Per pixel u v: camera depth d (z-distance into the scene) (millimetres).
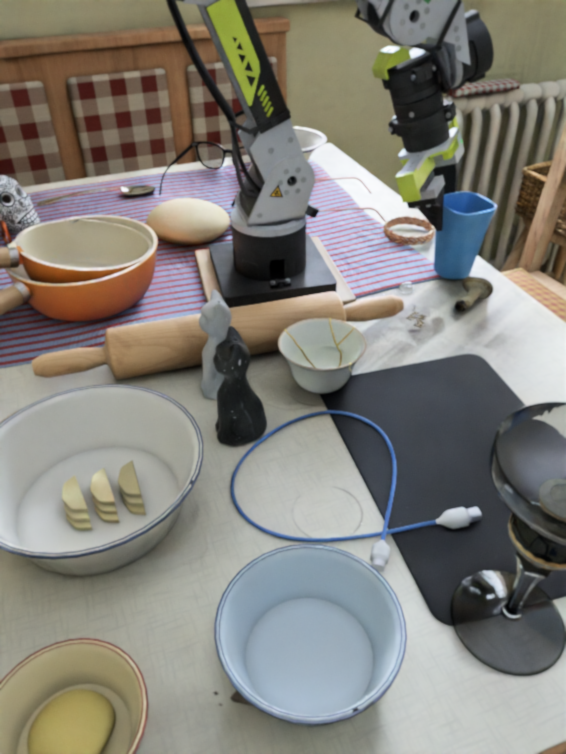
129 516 537
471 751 392
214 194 1084
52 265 723
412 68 694
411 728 404
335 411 634
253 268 779
